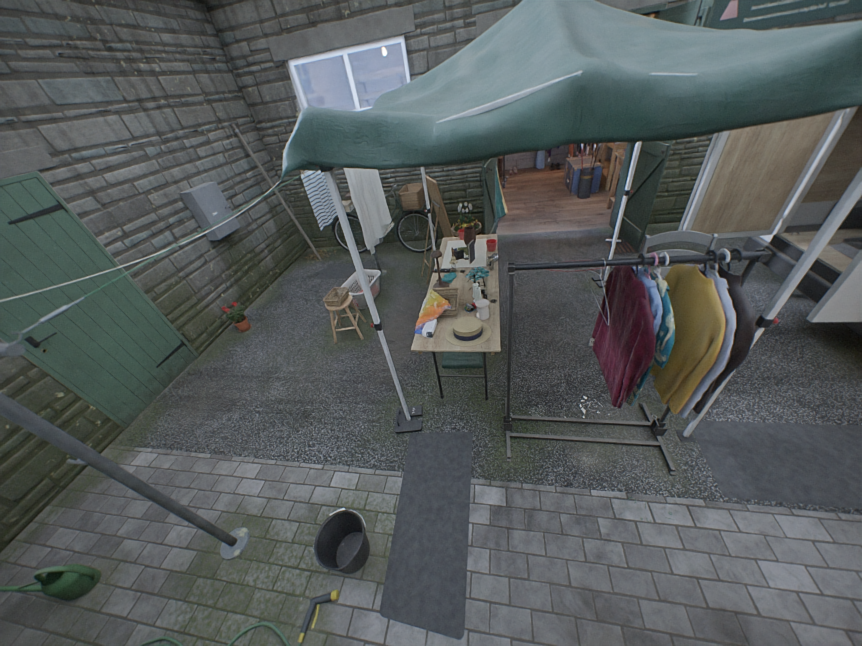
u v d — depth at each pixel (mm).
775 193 2625
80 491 2432
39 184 2346
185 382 3268
